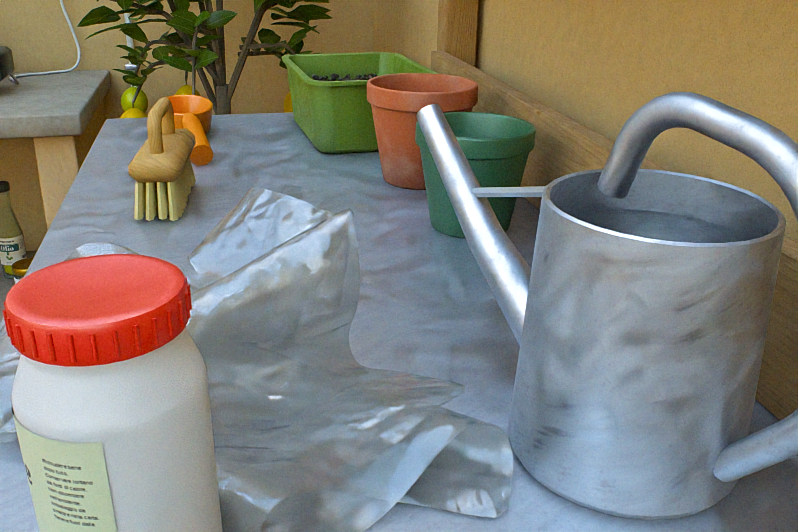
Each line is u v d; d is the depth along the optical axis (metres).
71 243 0.628
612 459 0.334
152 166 0.655
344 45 1.786
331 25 1.762
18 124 1.275
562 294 0.330
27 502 0.344
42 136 1.293
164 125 0.729
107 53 1.677
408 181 0.770
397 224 0.683
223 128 0.994
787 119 0.495
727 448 0.333
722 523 0.341
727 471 0.331
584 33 0.764
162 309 0.238
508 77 0.975
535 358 0.354
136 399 0.238
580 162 0.631
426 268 0.596
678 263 0.298
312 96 0.859
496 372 0.458
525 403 0.367
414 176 0.766
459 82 0.799
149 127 0.660
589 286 0.318
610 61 0.718
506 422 0.411
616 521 0.342
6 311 0.235
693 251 0.296
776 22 0.497
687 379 0.316
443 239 0.653
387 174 0.784
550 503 0.353
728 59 0.549
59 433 0.234
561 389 0.341
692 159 0.602
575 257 0.320
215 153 0.884
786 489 0.363
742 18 0.530
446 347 0.484
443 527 0.337
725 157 0.561
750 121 0.294
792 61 0.486
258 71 1.766
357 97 0.861
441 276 0.583
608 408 0.328
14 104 1.347
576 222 0.317
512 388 0.442
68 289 0.247
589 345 0.325
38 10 1.612
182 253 0.613
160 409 0.243
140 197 0.669
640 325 0.311
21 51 1.636
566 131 0.652
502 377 0.453
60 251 0.612
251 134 0.968
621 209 0.397
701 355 0.312
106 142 0.922
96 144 0.913
